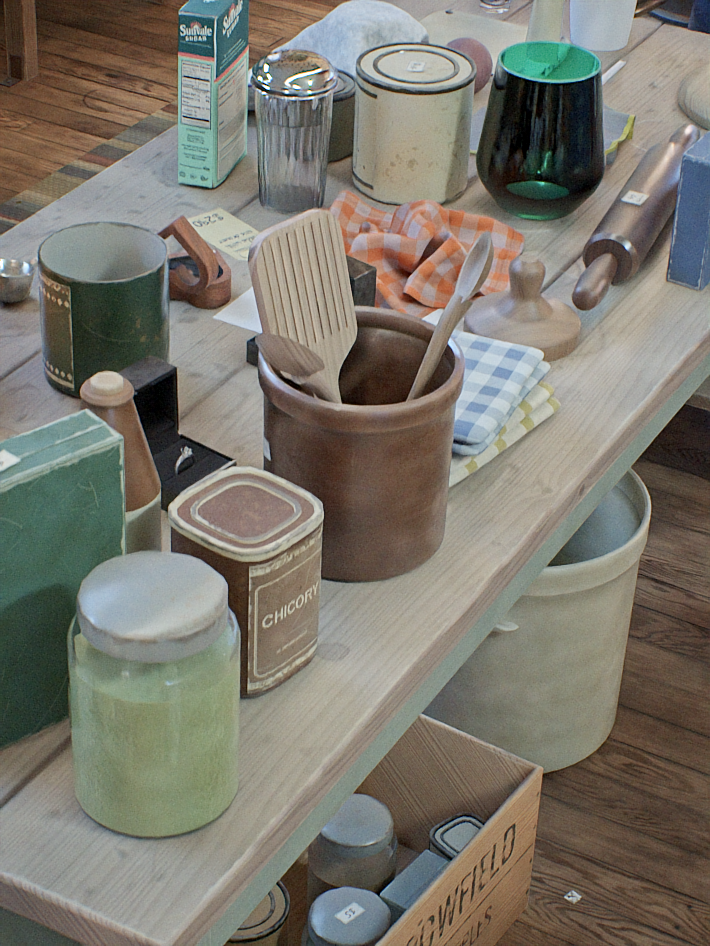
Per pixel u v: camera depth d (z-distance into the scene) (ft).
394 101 6.597
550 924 7.777
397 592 5.103
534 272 5.988
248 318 6.156
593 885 7.951
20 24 13.579
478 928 7.471
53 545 4.407
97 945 4.223
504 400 5.519
